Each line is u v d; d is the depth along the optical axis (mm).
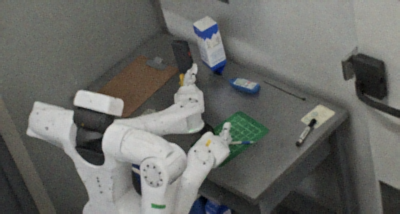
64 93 3465
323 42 2956
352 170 3301
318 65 3055
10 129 3412
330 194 3522
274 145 3001
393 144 2863
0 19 3135
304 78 3164
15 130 3373
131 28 3604
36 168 3493
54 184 3592
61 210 3671
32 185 3664
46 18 3278
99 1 3433
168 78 3419
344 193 3292
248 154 2996
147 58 3552
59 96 3452
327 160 3385
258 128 3082
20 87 3300
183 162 2395
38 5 3232
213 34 3236
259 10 3113
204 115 3205
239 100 3225
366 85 2721
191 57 3322
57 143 2673
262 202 2907
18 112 3334
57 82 3420
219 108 3216
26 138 3405
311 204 3557
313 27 2947
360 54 2694
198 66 3439
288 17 3014
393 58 2608
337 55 2944
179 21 3562
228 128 2876
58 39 3352
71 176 3645
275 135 3038
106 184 2521
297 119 3075
